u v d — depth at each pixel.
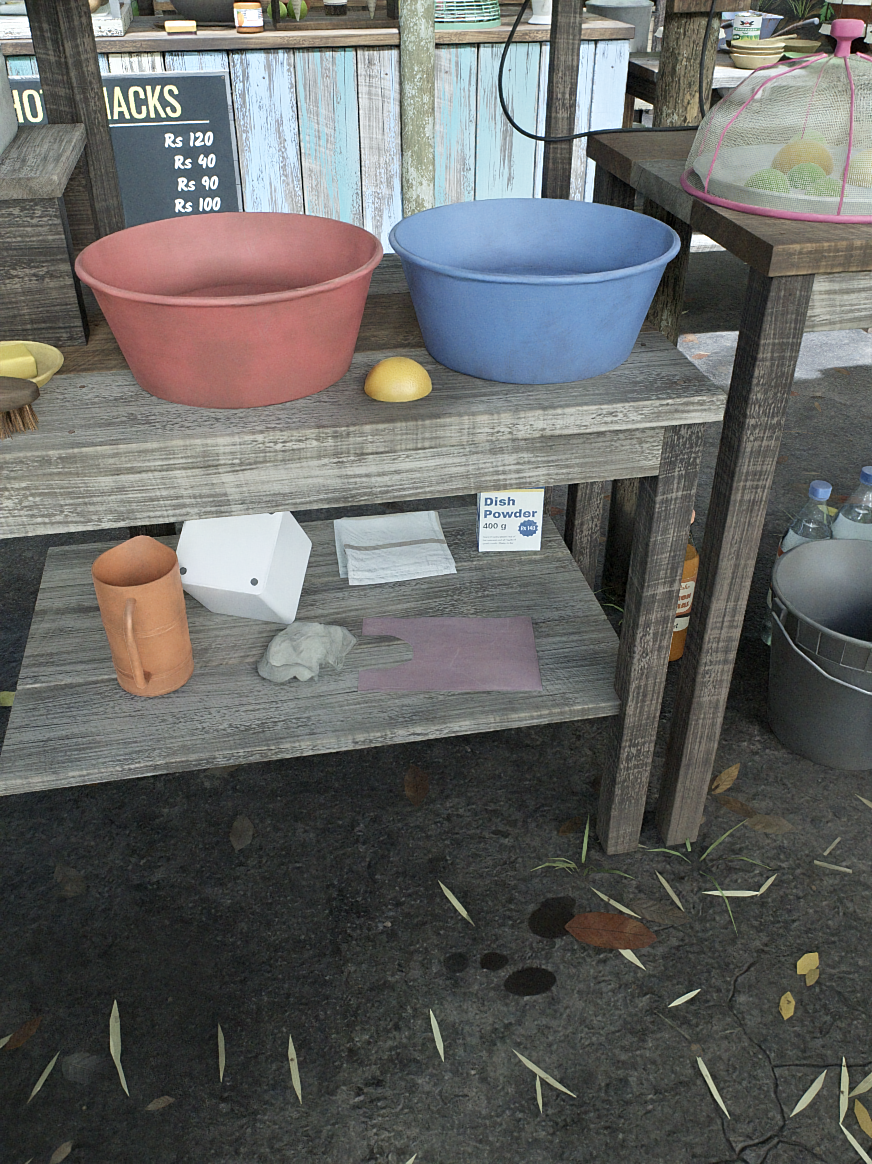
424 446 1.008
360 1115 1.127
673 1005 1.236
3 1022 1.222
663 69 1.447
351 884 1.391
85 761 1.210
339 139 2.514
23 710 1.286
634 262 1.159
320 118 2.480
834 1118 1.123
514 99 2.539
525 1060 1.178
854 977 1.269
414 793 1.529
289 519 1.349
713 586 1.196
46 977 1.273
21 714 1.280
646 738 1.315
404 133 2.450
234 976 1.273
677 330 1.656
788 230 1.004
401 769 1.574
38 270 1.105
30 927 1.335
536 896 1.374
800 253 0.969
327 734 1.247
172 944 1.312
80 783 1.204
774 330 1.022
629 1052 1.188
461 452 1.033
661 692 1.274
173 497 1.000
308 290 0.936
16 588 1.991
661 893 1.377
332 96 2.458
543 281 0.960
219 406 1.009
